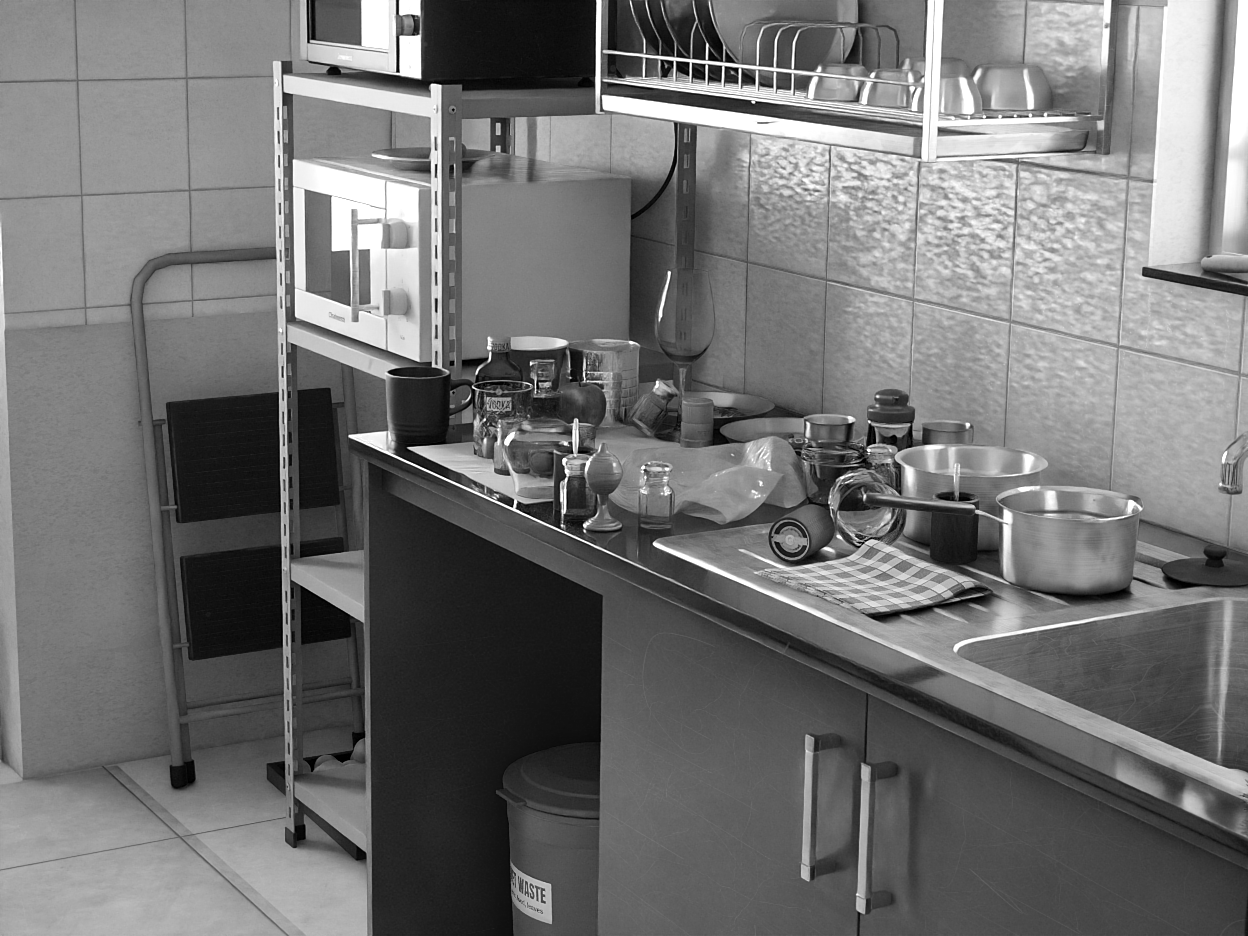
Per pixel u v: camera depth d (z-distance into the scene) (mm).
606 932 2840
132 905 3879
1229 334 2726
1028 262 3013
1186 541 2788
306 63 4437
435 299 3444
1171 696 2536
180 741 4384
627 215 3657
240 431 4425
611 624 2757
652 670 2687
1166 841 1990
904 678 2268
